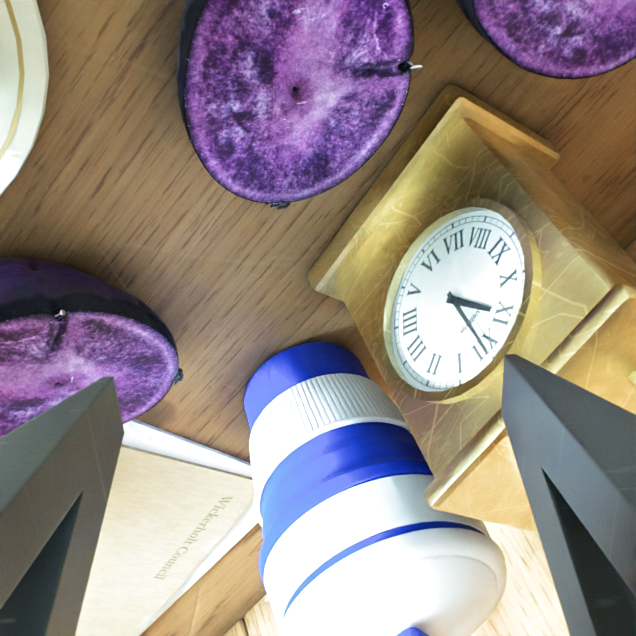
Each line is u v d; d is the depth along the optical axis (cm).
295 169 31.3
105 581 46.8
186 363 39.5
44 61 27.6
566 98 36.4
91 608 47.9
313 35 27.5
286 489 34.9
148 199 33.7
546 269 28.6
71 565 11.9
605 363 27.1
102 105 30.9
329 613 31.4
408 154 34.8
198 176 33.7
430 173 34.4
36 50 27.3
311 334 40.5
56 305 31.4
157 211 34.2
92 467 12.6
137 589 48.0
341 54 28.2
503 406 13.7
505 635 40.2
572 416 11.3
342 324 40.7
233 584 51.0
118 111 31.2
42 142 31.1
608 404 11.5
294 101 29.2
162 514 44.7
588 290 27.1
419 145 34.5
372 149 31.3
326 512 32.6
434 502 29.2
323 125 30.2
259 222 35.9
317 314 39.9
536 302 28.4
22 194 32.1
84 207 33.2
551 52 31.3
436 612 32.7
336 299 39.6
